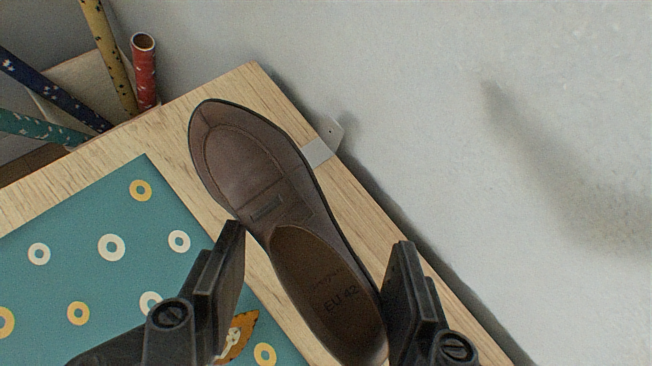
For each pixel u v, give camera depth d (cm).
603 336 22.7
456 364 9.4
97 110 115.5
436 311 11.7
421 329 10.5
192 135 13.6
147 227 29.6
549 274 23.4
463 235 28.5
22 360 25.1
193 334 9.3
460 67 19.9
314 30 28.9
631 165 15.7
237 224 13.2
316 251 14.4
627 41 13.4
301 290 14.2
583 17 14.0
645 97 13.9
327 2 25.7
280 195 12.6
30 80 88.6
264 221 12.3
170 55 75.5
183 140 32.8
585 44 14.5
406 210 33.5
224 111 13.4
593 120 15.9
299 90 37.1
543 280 24.2
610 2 13.1
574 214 19.4
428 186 28.6
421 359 10.1
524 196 21.4
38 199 29.1
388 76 25.0
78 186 30.0
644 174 15.5
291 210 12.3
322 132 33.8
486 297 31.0
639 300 19.2
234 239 12.6
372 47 24.6
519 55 16.9
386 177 33.0
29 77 88.1
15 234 27.9
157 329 9.3
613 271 19.4
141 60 74.8
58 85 99.5
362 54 25.9
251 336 27.8
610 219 17.9
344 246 13.5
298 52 32.9
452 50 19.6
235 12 38.7
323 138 34.3
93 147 31.4
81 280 27.5
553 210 20.3
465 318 30.8
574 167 17.8
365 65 26.3
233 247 12.2
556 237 21.2
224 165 13.3
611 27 13.5
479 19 17.4
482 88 19.5
